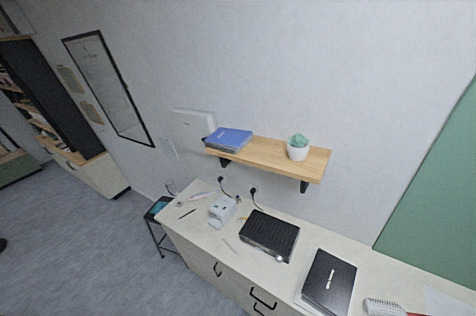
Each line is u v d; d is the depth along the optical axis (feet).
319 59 1.935
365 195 2.542
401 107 1.794
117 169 8.665
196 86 3.094
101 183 8.228
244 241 3.256
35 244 7.447
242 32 2.201
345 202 2.790
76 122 6.997
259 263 3.010
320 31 1.800
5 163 10.711
